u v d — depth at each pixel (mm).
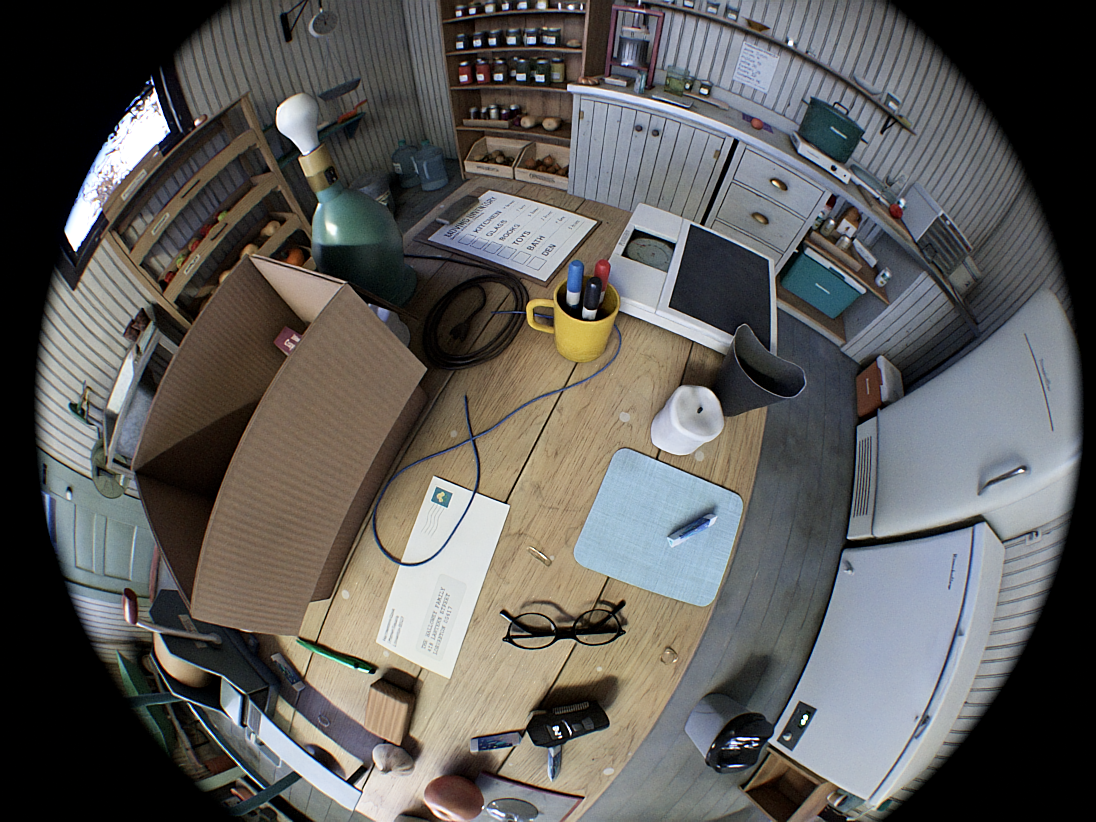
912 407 858
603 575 342
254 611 150
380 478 361
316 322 190
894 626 521
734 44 723
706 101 1031
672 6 593
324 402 210
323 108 1051
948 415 613
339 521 237
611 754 240
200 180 478
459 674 284
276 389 171
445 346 451
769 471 1245
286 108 144
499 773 220
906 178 716
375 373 249
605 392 431
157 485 159
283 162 983
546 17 899
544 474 386
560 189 1865
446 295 484
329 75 881
